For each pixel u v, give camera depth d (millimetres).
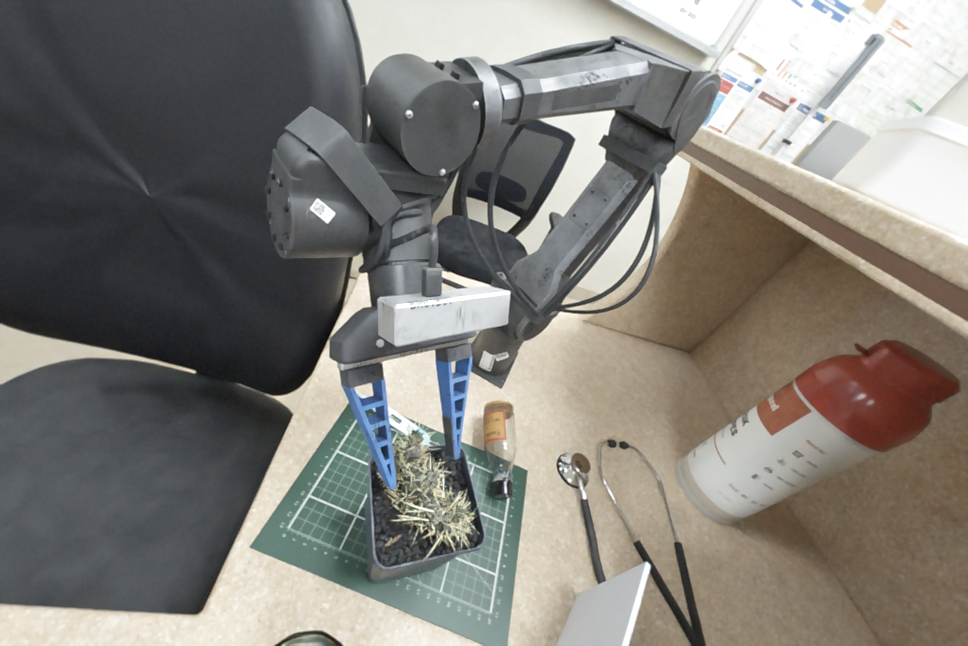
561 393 577
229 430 636
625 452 531
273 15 362
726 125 1791
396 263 257
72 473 521
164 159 437
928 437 454
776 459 418
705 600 405
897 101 1736
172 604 460
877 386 354
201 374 773
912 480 457
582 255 443
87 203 460
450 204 2064
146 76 395
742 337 728
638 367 716
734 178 412
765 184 372
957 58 1628
